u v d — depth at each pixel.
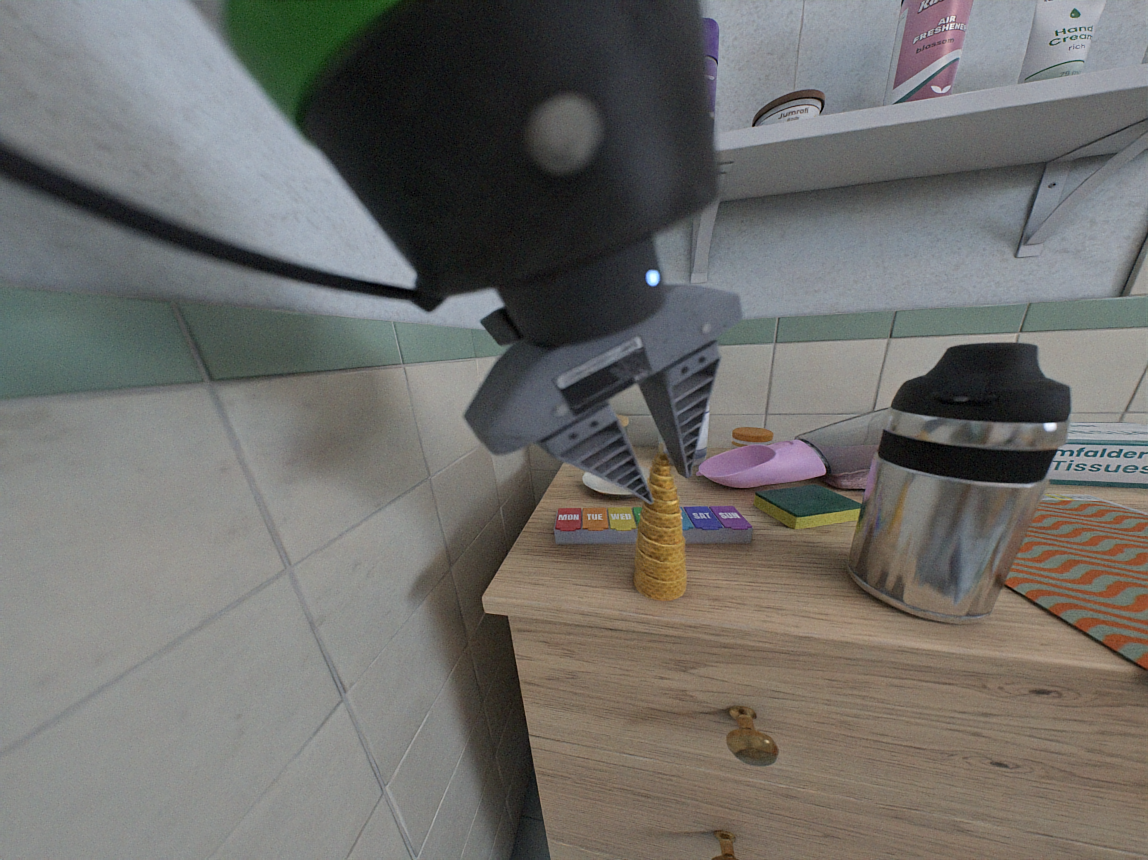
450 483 0.396
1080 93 0.300
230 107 0.191
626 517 0.338
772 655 0.245
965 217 0.451
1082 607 0.227
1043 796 0.241
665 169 0.072
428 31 0.052
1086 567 0.264
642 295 0.110
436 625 0.366
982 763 0.242
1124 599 0.232
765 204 0.486
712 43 0.372
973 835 0.267
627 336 0.131
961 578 0.207
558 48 0.055
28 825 0.121
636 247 0.101
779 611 0.238
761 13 0.423
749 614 0.237
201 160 0.178
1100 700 0.209
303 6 0.052
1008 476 0.184
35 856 0.122
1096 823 0.241
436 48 0.054
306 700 0.222
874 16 0.406
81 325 0.133
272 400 0.203
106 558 0.139
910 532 0.216
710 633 0.234
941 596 0.214
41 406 0.124
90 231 0.141
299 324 0.220
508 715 0.566
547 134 0.056
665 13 0.059
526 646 0.292
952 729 0.237
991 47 0.397
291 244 0.224
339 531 0.248
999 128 0.343
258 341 0.196
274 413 0.204
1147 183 0.409
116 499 0.142
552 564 0.301
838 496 0.364
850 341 0.517
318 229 0.243
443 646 0.379
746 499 0.406
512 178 0.066
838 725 0.255
